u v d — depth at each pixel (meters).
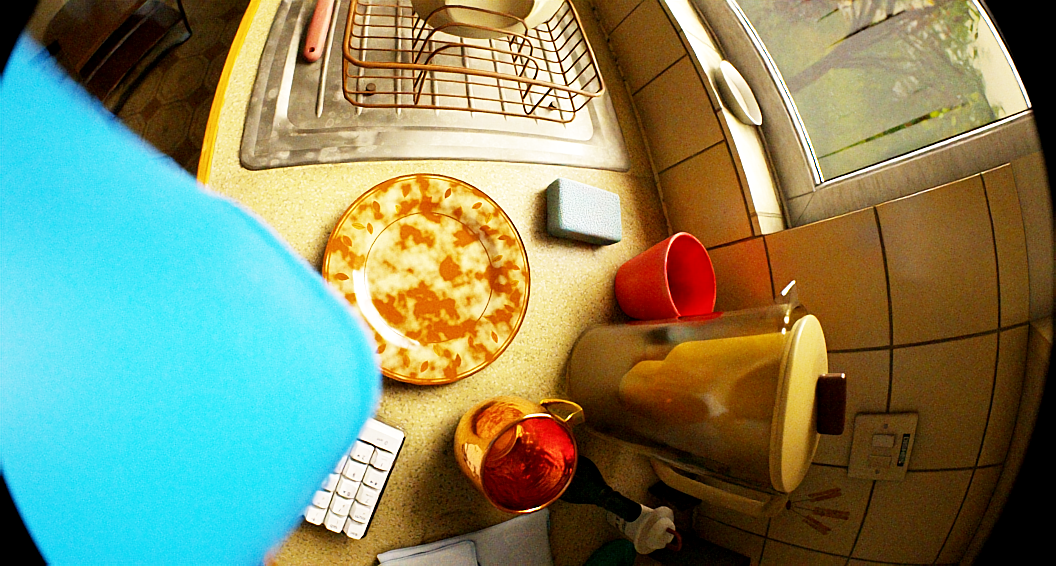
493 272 0.325
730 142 0.346
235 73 0.238
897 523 0.101
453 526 0.271
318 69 0.287
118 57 0.482
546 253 0.366
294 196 0.262
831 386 0.137
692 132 0.397
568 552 0.315
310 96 0.281
